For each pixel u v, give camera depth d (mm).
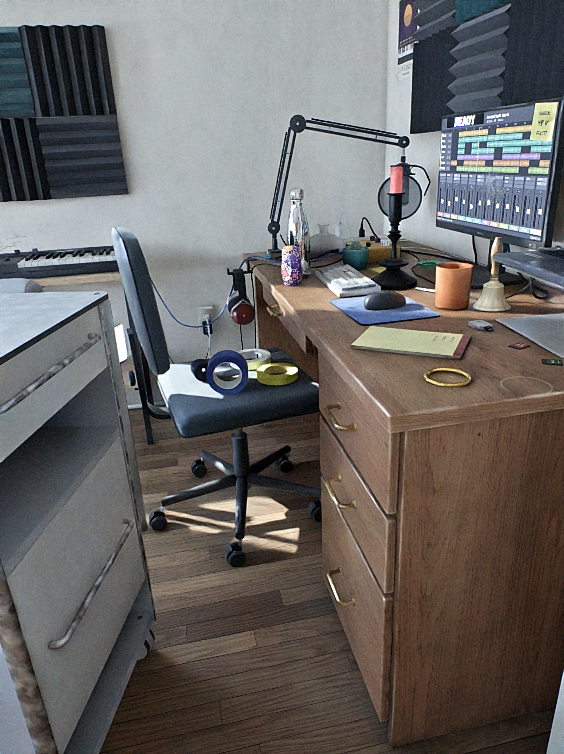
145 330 1324
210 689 1212
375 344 1037
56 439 1051
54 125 2106
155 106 2190
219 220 2401
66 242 2303
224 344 2612
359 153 2423
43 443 1038
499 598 985
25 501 861
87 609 956
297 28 2196
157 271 2424
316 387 1570
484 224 1471
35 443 1040
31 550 786
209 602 1450
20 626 746
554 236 1438
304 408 1524
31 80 2050
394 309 1272
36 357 799
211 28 2134
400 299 1277
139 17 2072
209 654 1297
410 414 779
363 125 2384
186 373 1717
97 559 995
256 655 1289
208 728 1129
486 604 984
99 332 1005
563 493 925
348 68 2289
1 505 853
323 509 1332
